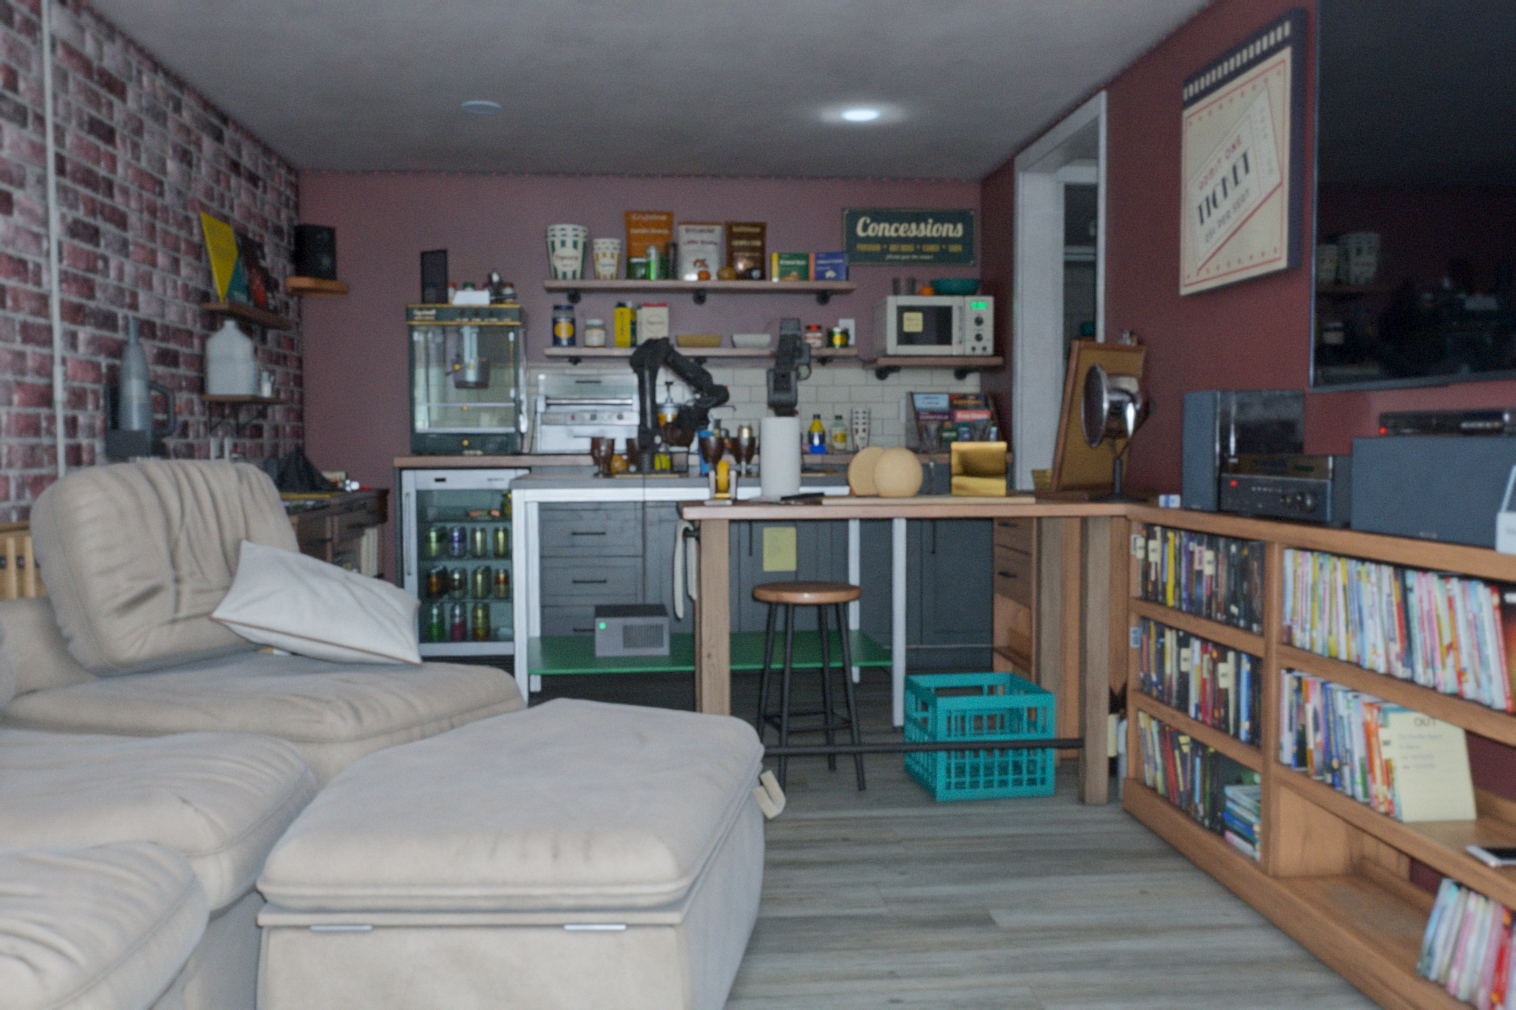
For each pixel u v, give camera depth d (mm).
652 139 5047
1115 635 3880
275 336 5226
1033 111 4643
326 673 2584
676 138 5032
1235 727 2752
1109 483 3711
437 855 1712
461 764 2092
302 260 5430
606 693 4914
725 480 3480
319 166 5512
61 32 3323
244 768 1986
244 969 1926
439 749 2204
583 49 3885
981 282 5859
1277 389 3133
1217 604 2846
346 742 2300
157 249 3976
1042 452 5263
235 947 1897
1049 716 3461
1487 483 1900
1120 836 3115
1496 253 2221
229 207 4659
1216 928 2527
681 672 5332
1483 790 2210
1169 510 3014
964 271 5868
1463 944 1987
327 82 4228
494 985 1707
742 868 2213
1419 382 2442
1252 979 2288
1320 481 2357
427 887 1695
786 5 3501
